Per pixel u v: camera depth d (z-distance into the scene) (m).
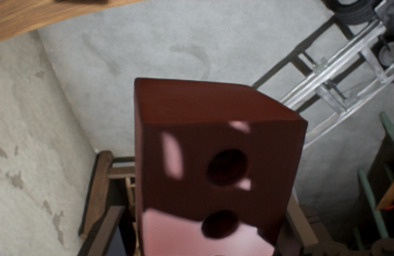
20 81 0.978
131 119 1.515
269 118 0.084
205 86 0.115
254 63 1.331
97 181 1.491
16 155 0.899
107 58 1.261
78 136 1.482
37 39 1.118
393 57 1.128
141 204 0.078
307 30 1.225
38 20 0.268
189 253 0.088
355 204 2.404
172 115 0.079
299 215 0.094
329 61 1.050
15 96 0.937
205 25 1.192
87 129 1.548
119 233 0.096
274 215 0.095
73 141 1.413
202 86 0.114
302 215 0.094
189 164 0.078
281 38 1.249
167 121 0.075
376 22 0.934
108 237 0.088
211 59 1.305
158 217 0.080
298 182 2.014
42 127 1.122
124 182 1.896
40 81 1.138
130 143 1.637
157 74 1.340
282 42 1.263
